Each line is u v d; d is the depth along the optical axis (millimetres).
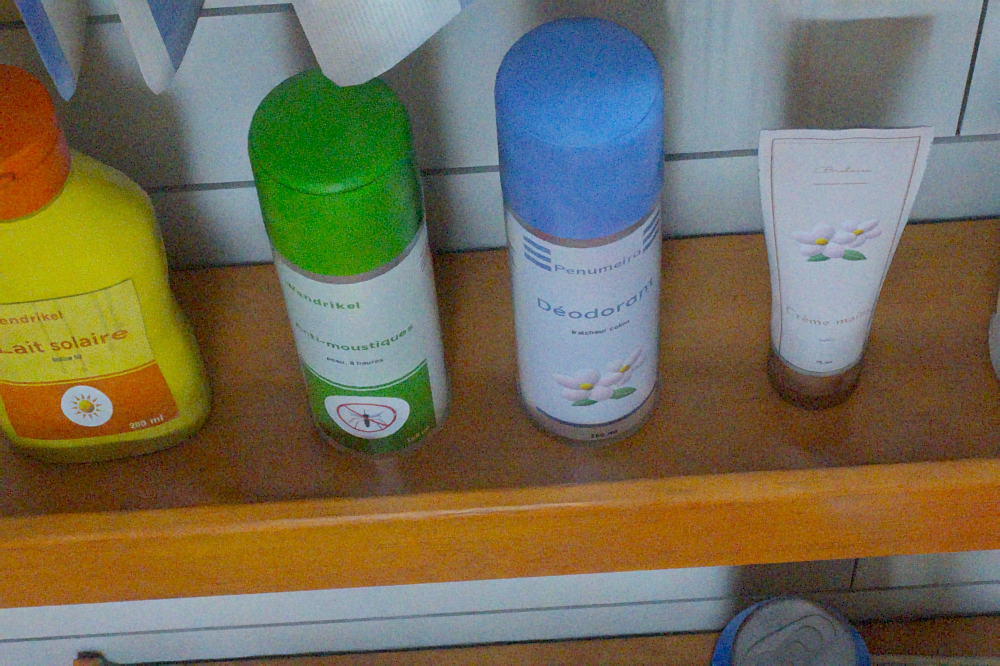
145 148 724
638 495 698
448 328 765
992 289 763
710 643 1070
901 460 735
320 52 552
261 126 625
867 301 694
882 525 716
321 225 625
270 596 1023
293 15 670
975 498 702
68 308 663
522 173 619
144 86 696
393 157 619
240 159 731
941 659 1057
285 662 1075
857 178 653
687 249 776
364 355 686
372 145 620
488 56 691
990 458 699
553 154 603
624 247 645
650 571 1017
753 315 762
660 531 713
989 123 732
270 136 623
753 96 714
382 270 651
